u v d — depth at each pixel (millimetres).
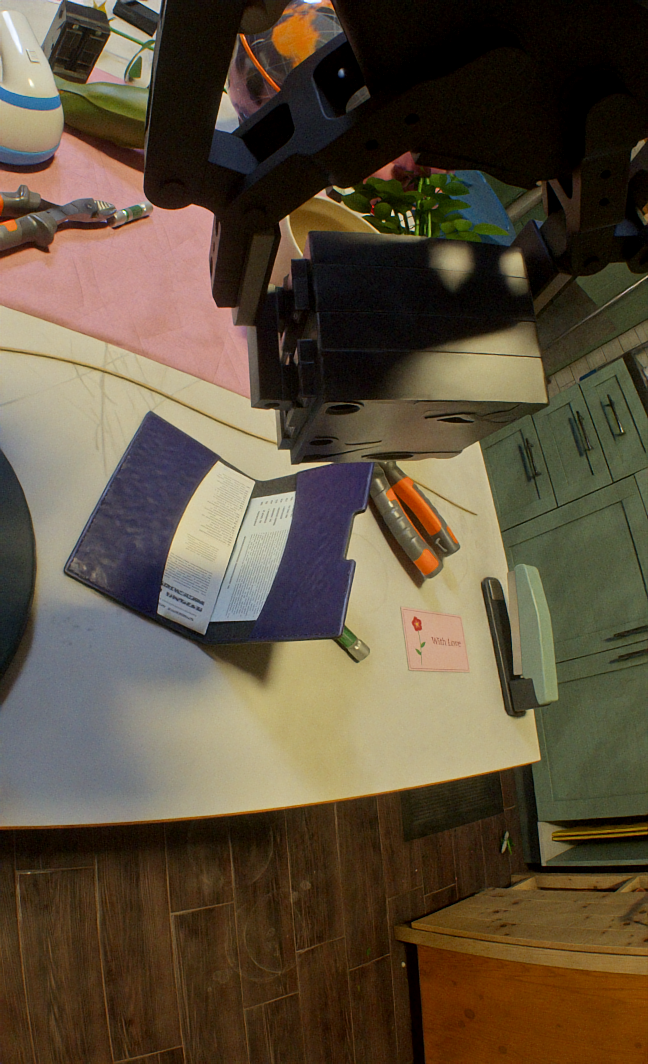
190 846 1136
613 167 90
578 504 1863
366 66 75
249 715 350
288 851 1283
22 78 302
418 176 556
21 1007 792
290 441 187
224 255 122
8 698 261
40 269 352
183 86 72
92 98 382
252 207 102
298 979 1166
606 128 78
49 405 328
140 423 369
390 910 1403
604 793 1612
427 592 508
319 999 1173
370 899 1376
